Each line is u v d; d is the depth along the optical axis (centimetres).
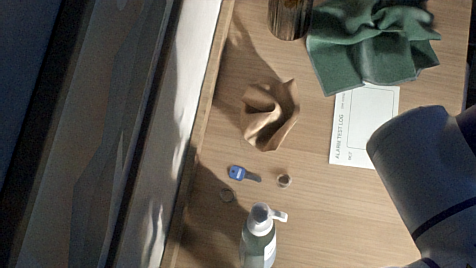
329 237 131.3
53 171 58.3
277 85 139.8
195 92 130.6
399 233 131.5
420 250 93.4
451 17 146.6
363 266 129.4
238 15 147.0
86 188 68.4
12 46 49.2
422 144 92.8
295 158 136.4
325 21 145.5
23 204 51.0
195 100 132.2
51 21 55.5
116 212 81.9
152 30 83.8
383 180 96.5
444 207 90.3
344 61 142.9
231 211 133.0
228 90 141.3
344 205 133.3
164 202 118.7
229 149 137.1
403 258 129.9
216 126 138.7
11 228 50.4
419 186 92.0
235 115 139.5
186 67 117.0
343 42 142.2
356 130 138.1
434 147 92.6
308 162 136.2
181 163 129.0
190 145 132.0
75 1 56.6
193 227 132.0
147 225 107.8
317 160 136.3
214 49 138.7
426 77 142.1
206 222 132.3
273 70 142.7
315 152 136.8
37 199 55.8
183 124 123.8
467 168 91.1
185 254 130.3
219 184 134.8
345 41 142.0
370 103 140.0
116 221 82.7
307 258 130.0
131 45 75.6
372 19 143.4
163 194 116.5
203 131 135.8
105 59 67.2
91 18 61.1
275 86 139.7
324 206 133.2
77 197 66.1
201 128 133.2
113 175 77.7
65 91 54.9
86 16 56.7
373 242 130.9
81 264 71.3
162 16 87.7
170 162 117.8
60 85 54.2
